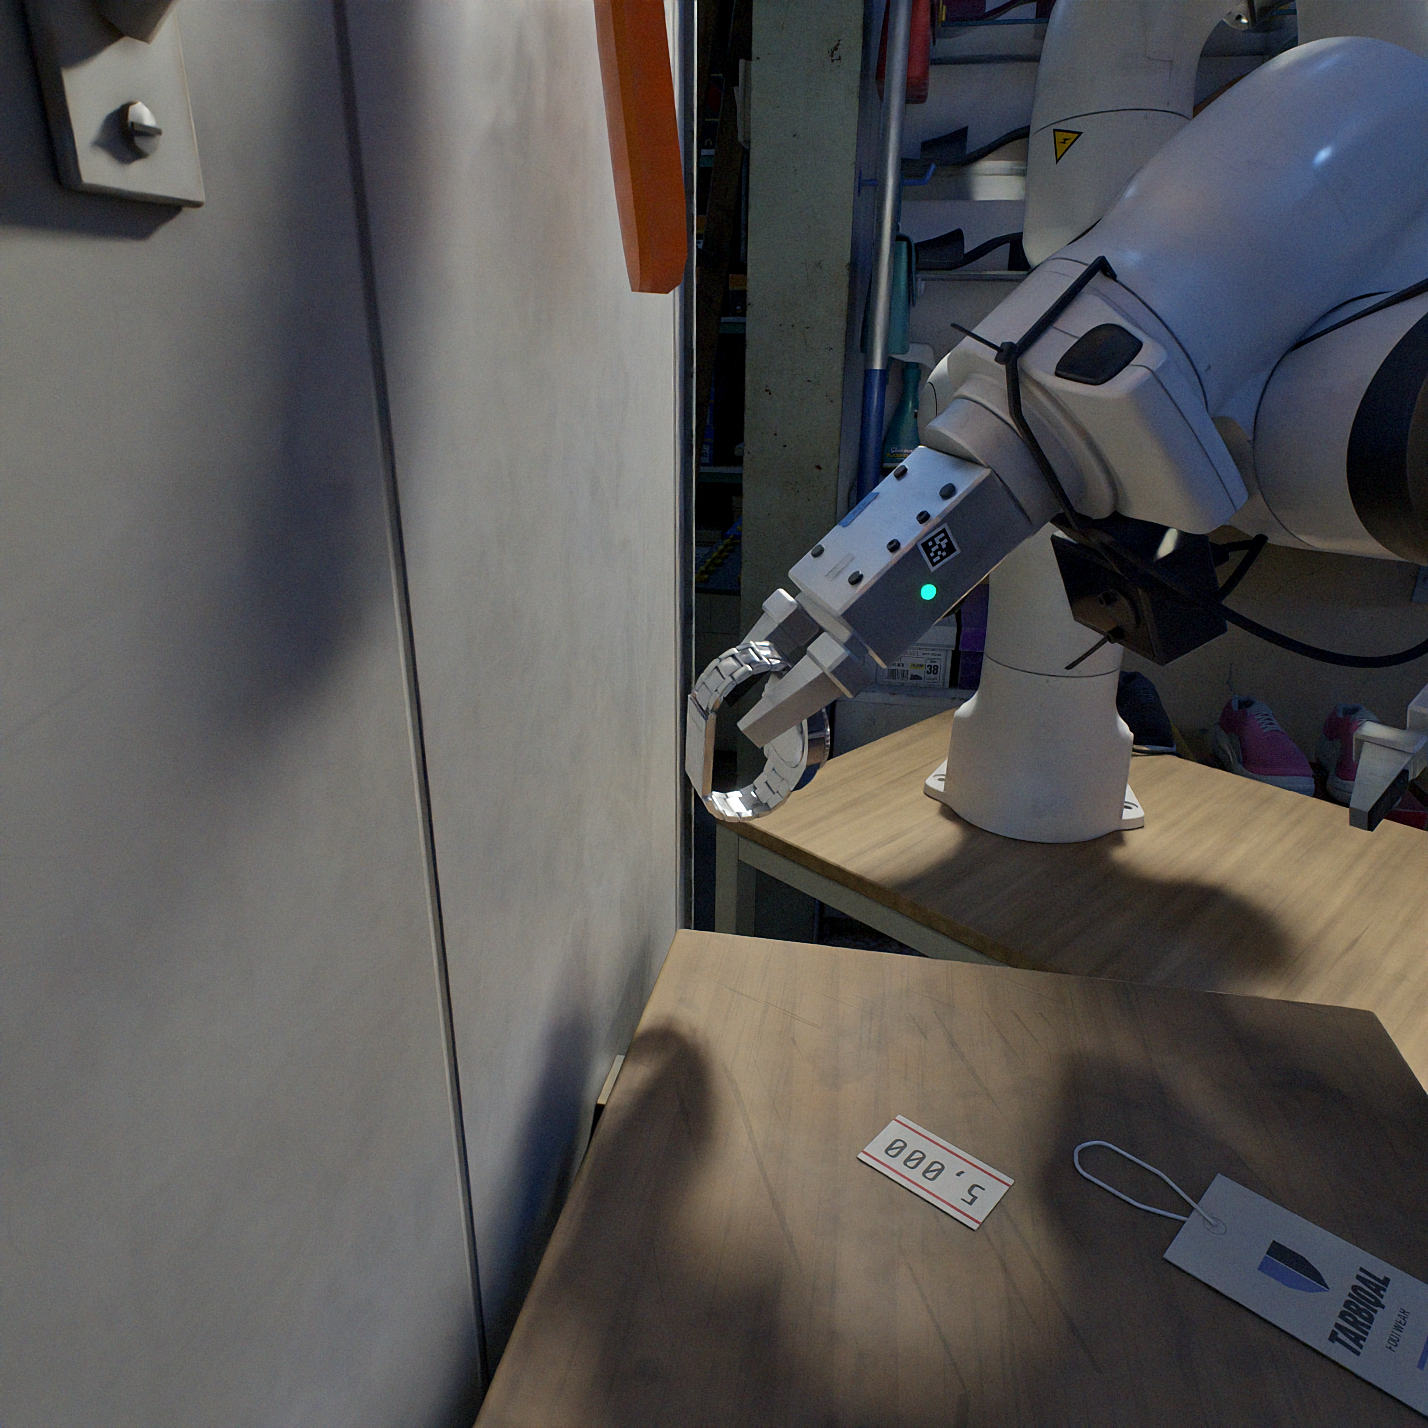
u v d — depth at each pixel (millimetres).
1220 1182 331
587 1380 268
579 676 335
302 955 186
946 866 804
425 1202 249
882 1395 266
